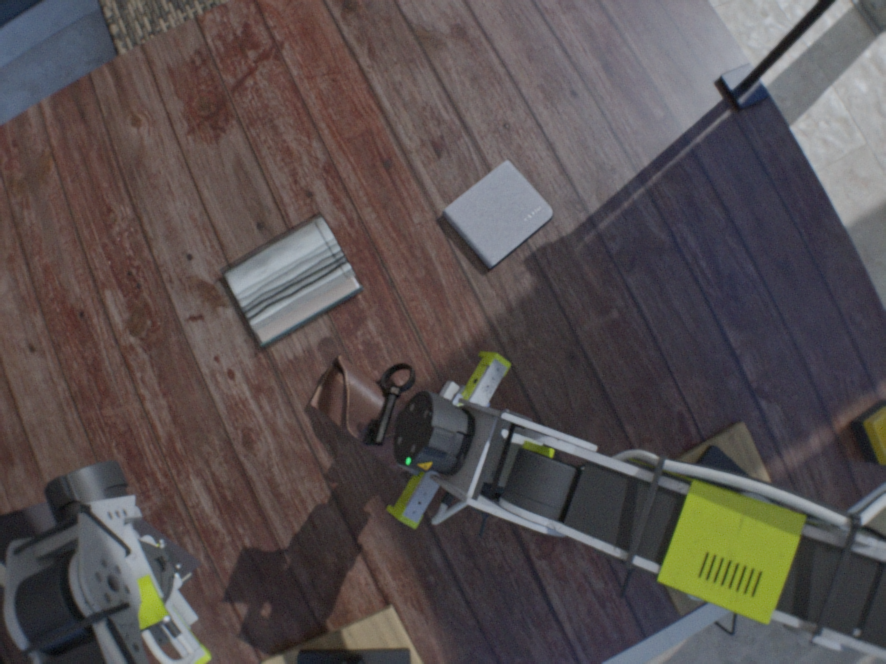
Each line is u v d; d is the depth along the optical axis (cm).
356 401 70.9
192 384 76.0
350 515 73.9
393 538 73.6
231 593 72.6
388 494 74.3
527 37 82.3
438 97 81.0
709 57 82.1
